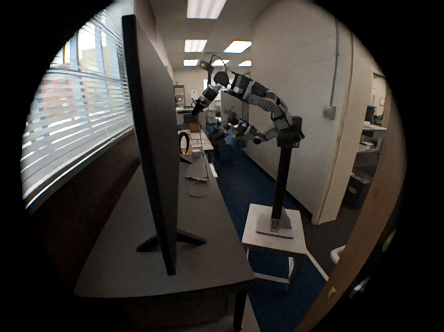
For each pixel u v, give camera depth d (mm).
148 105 252
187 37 3578
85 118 543
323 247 1521
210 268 436
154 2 1957
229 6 2220
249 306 789
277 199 1091
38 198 316
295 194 2153
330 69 1382
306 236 1672
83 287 363
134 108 229
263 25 2408
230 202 2285
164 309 480
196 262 454
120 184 883
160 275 416
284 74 2104
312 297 1099
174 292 375
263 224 1203
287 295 1140
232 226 582
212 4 2156
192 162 1148
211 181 895
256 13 2432
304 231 1740
